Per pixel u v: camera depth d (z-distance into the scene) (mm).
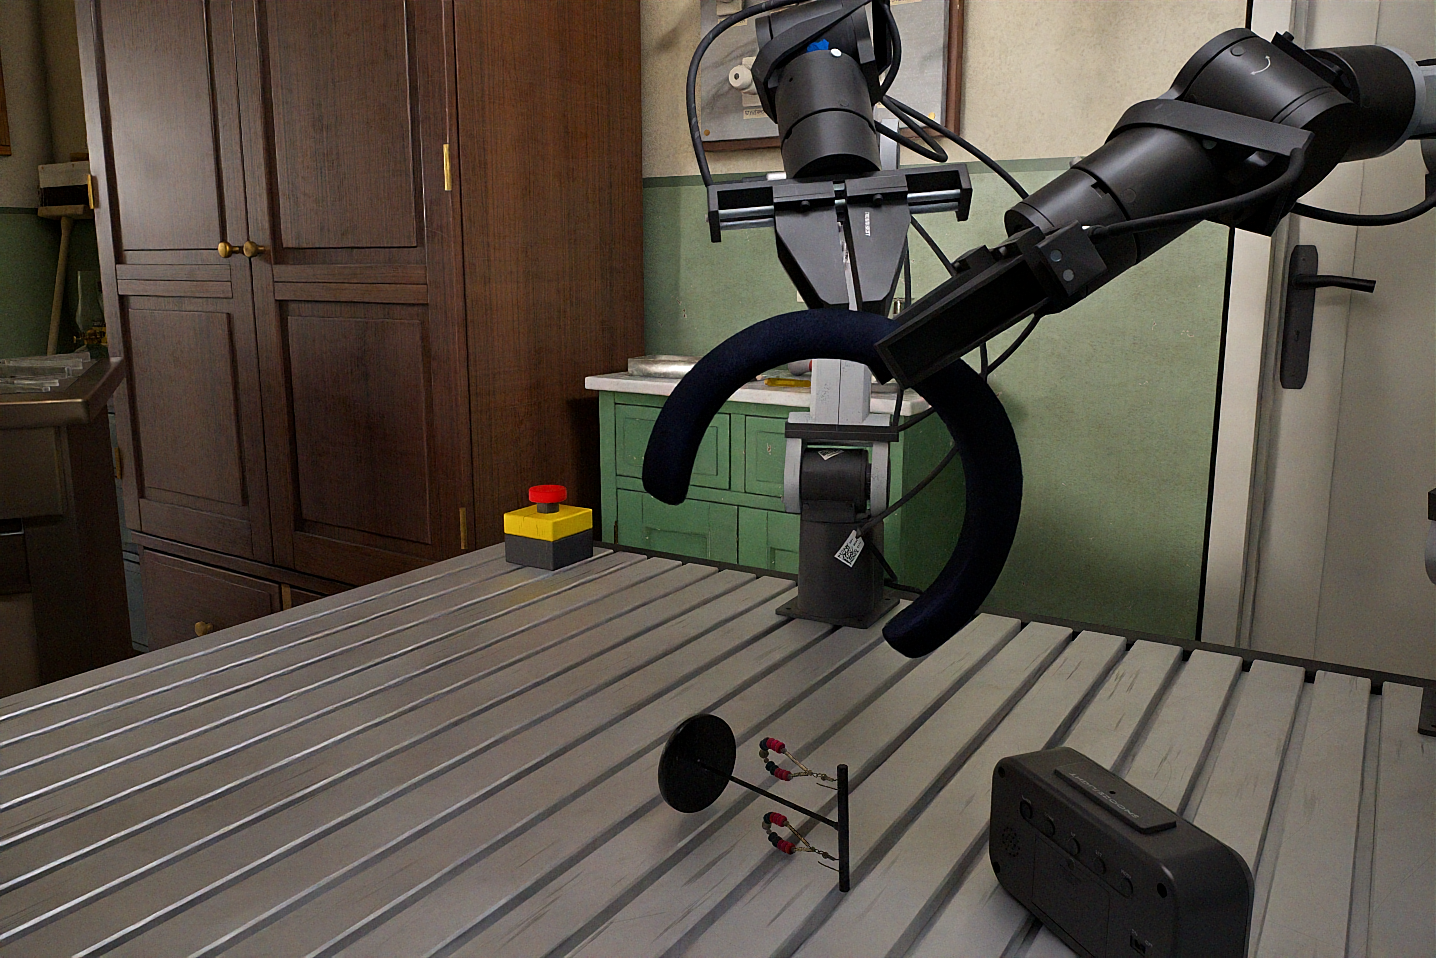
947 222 1835
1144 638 949
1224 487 1660
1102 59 1661
